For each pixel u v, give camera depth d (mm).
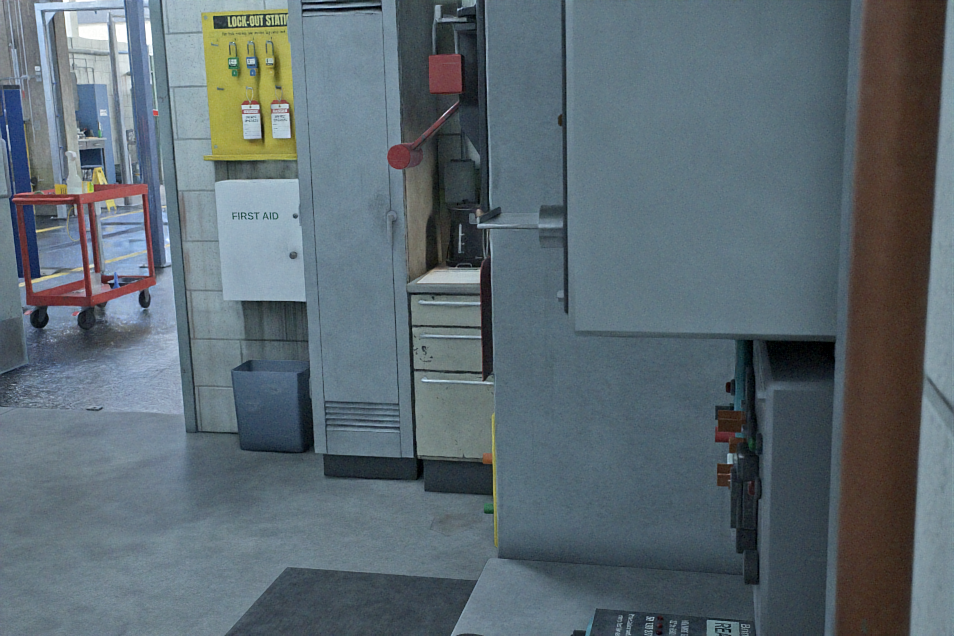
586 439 1225
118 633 2784
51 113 13473
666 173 626
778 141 609
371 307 3691
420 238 3790
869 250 288
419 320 3549
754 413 785
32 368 5700
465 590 2958
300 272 4077
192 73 4169
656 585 1189
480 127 1191
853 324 296
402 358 3705
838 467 553
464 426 3591
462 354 3540
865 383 295
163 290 8060
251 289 4135
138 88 9009
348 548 3272
